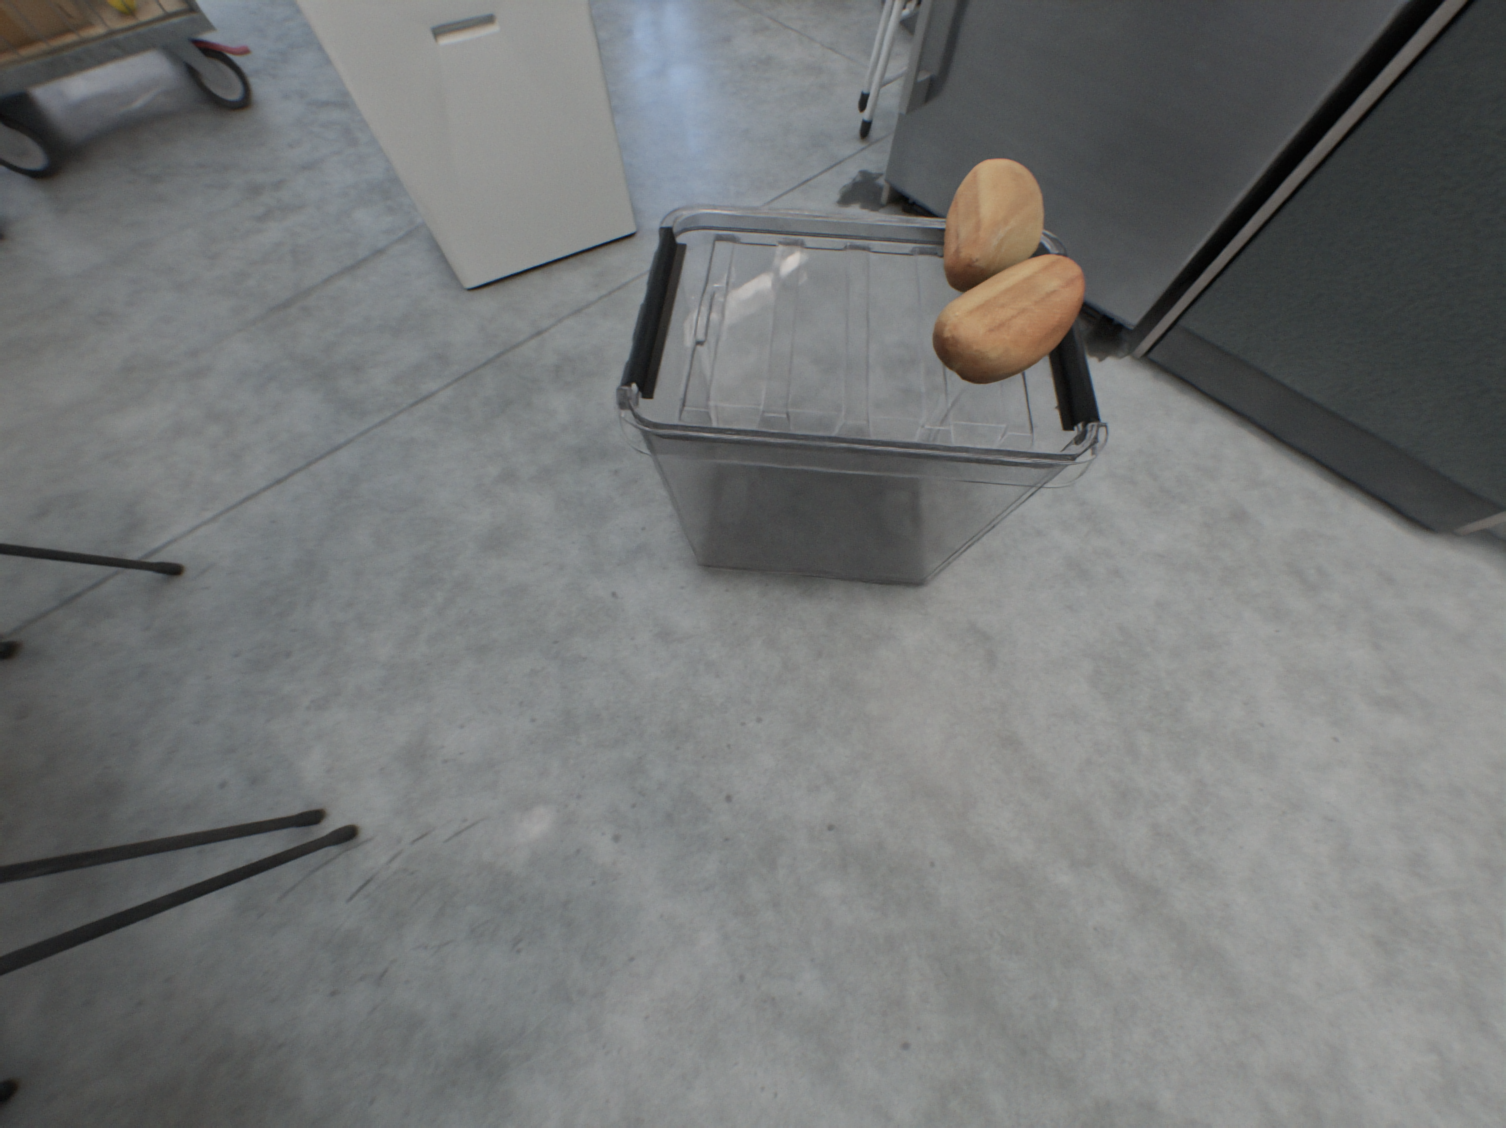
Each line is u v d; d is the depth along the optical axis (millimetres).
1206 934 630
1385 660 772
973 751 715
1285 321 801
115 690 739
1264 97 660
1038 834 673
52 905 633
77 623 779
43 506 861
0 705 729
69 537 837
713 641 775
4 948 615
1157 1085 573
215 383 972
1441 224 637
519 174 946
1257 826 679
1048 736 723
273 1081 568
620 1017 593
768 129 1332
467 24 772
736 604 800
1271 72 643
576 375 987
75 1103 559
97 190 1206
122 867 650
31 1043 579
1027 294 421
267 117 1336
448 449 914
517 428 935
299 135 1304
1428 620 799
